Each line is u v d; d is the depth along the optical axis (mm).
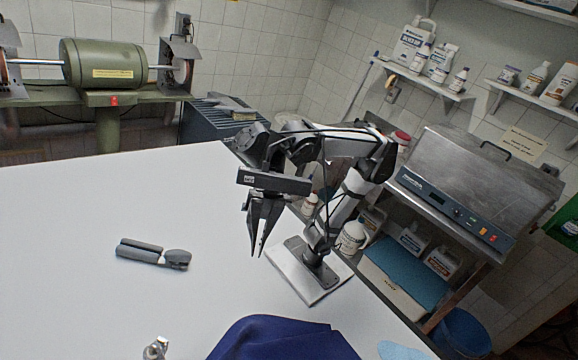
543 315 1744
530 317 1792
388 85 1815
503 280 1869
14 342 582
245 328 701
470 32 1735
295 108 2760
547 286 1717
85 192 933
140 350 632
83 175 988
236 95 2222
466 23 1740
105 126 1410
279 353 697
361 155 693
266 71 2276
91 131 1621
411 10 1934
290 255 945
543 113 1581
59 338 608
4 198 833
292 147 585
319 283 885
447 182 1433
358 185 762
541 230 1685
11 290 653
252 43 2051
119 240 830
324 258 976
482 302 1981
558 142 1562
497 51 1665
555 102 1448
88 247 787
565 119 1526
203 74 1946
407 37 1856
